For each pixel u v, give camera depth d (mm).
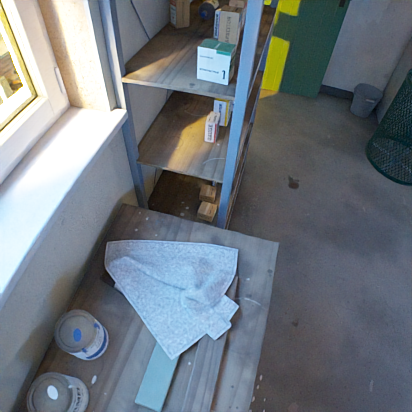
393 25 2246
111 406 670
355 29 2378
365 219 2001
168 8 1033
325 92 2963
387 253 1839
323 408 1295
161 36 978
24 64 654
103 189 944
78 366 722
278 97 2861
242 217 1966
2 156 632
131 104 979
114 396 685
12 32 588
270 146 2404
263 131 2517
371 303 1630
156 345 753
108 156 920
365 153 2429
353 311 1600
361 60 2579
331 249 1845
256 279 901
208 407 667
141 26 878
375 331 1529
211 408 682
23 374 694
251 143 2414
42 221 617
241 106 767
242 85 717
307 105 2810
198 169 1057
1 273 538
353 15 2292
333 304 1625
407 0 2068
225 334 779
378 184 2215
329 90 2931
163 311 806
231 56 725
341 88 2870
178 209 1391
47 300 755
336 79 2812
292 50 2543
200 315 794
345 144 2483
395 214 2041
